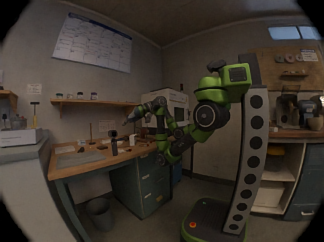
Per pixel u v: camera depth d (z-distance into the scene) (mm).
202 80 379
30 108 531
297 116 591
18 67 383
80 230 370
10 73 330
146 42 1623
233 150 1267
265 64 909
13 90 382
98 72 1053
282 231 314
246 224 433
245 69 277
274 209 520
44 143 434
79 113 917
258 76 367
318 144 316
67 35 686
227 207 655
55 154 557
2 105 306
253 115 387
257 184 362
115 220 776
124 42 1272
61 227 276
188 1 865
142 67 1582
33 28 381
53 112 710
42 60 560
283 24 630
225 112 378
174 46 1756
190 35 1512
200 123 393
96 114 1066
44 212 238
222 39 1226
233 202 425
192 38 1522
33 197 220
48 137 617
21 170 207
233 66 301
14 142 249
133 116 592
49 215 252
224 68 321
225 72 320
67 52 735
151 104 616
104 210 789
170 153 562
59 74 722
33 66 502
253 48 966
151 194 855
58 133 747
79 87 902
